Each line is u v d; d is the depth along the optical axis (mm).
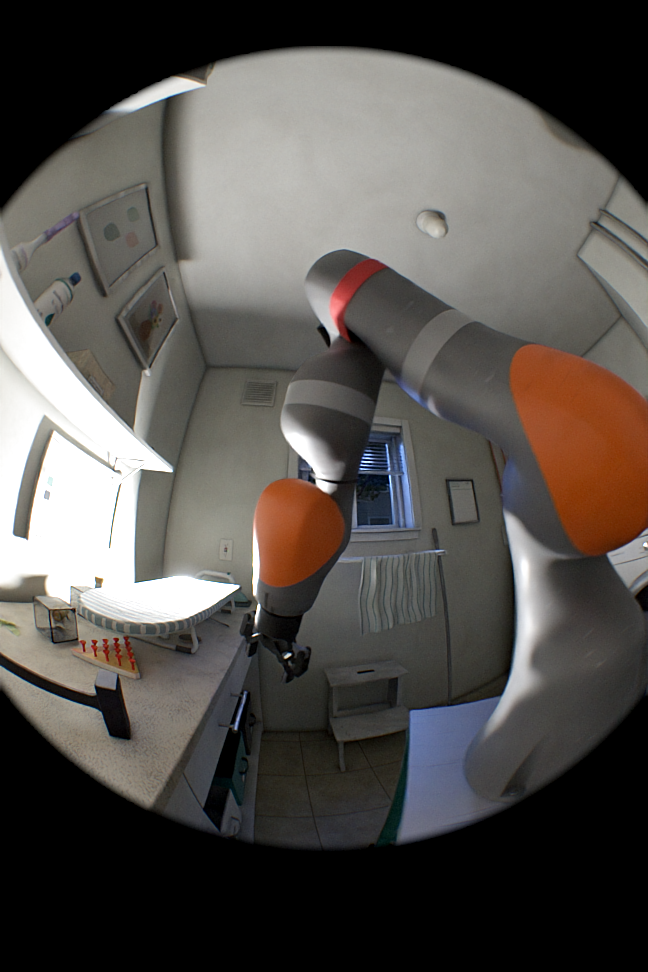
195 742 111
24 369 229
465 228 695
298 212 715
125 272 509
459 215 641
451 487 1507
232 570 1111
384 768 380
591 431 99
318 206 691
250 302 1164
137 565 796
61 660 111
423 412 1749
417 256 893
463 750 99
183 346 1181
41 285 200
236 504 1262
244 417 1492
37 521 298
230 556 1136
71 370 291
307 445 319
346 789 258
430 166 448
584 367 113
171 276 844
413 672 970
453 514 1415
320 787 275
